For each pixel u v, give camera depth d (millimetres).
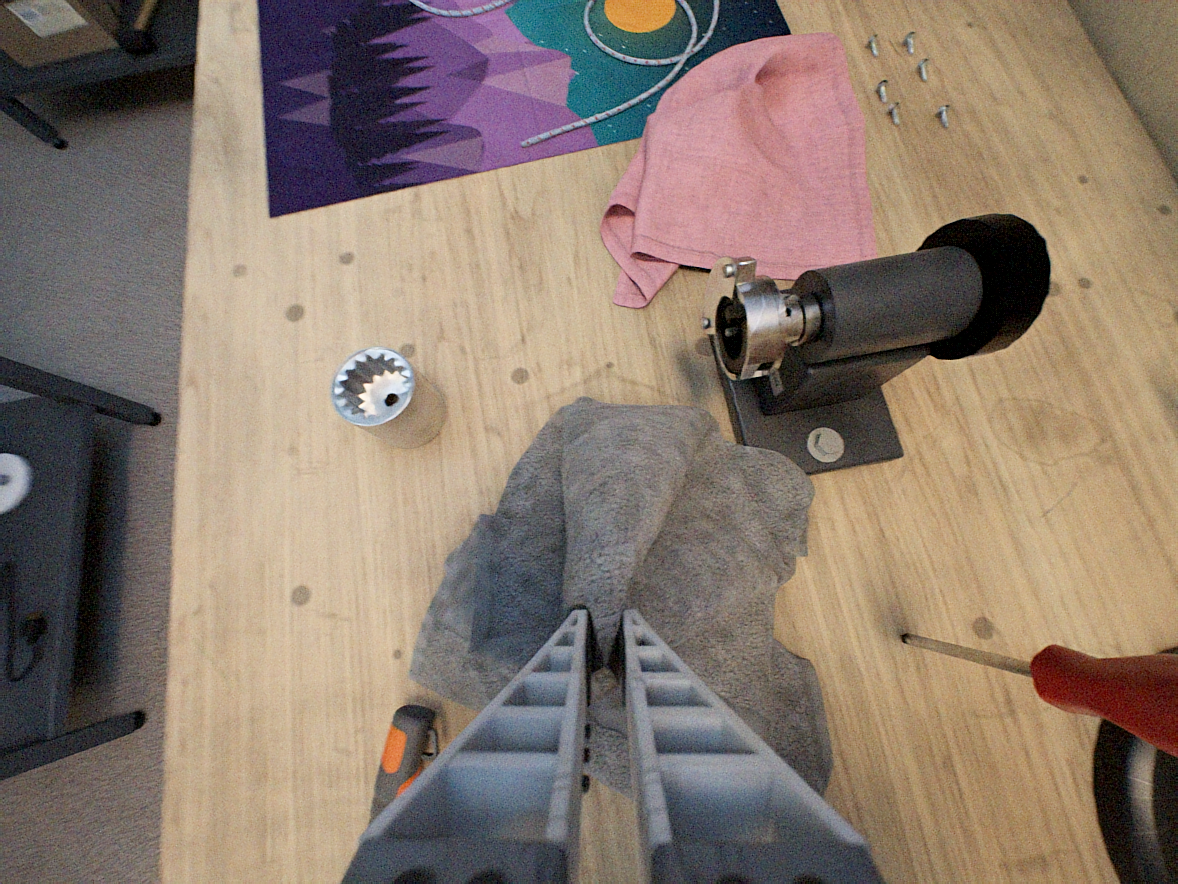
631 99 331
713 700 75
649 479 153
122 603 1154
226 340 298
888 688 235
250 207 323
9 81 1332
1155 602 239
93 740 968
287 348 295
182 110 1540
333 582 259
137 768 1062
